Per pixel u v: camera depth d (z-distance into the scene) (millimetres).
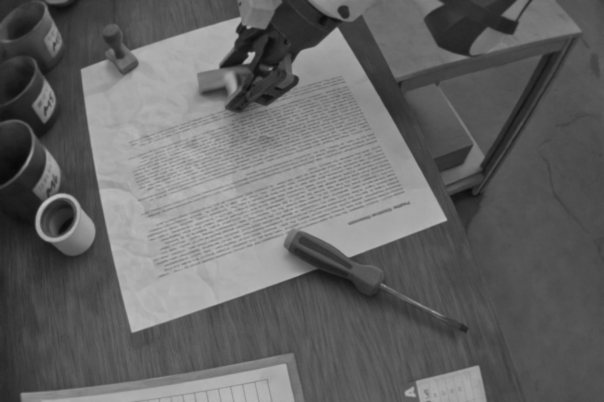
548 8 844
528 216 1467
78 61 629
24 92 503
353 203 533
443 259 505
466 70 812
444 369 457
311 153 559
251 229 521
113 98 597
